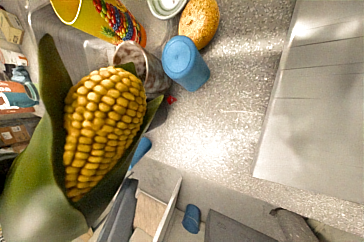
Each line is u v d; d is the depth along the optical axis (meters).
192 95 0.217
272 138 0.169
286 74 0.140
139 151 0.251
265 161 0.183
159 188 1.831
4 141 1.502
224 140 0.218
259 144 0.184
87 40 0.510
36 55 0.425
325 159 0.150
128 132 0.052
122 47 0.148
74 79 0.524
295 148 0.160
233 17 0.156
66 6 0.145
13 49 0.461
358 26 0.108
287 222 0.953
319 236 0.894
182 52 0.111
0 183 0.051
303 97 0.140
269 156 0.178
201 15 0.143
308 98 0.139
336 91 0.127
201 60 0.129
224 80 0.185
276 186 0.203
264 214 1.171
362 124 0.127
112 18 0.147
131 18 0.175
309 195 0.185
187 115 0.235
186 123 0.242
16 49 0.468
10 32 0.400
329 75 0.126
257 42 0.154
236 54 0.168
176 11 0.164
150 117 0.065
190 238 1.445
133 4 0.210
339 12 0.110
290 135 0.158
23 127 1.630
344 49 0.116
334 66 0.122
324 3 0.112
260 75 0.164
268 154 0.178
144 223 2.500
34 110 0.635
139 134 0.061
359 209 0.163
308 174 0.163
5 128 1.493
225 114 0.202
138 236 2.530
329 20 0.114
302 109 0.144
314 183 0.164
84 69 0.553
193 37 0.160
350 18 0.109
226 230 1.242
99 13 0.132
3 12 0.376
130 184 0.066
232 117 0.198
